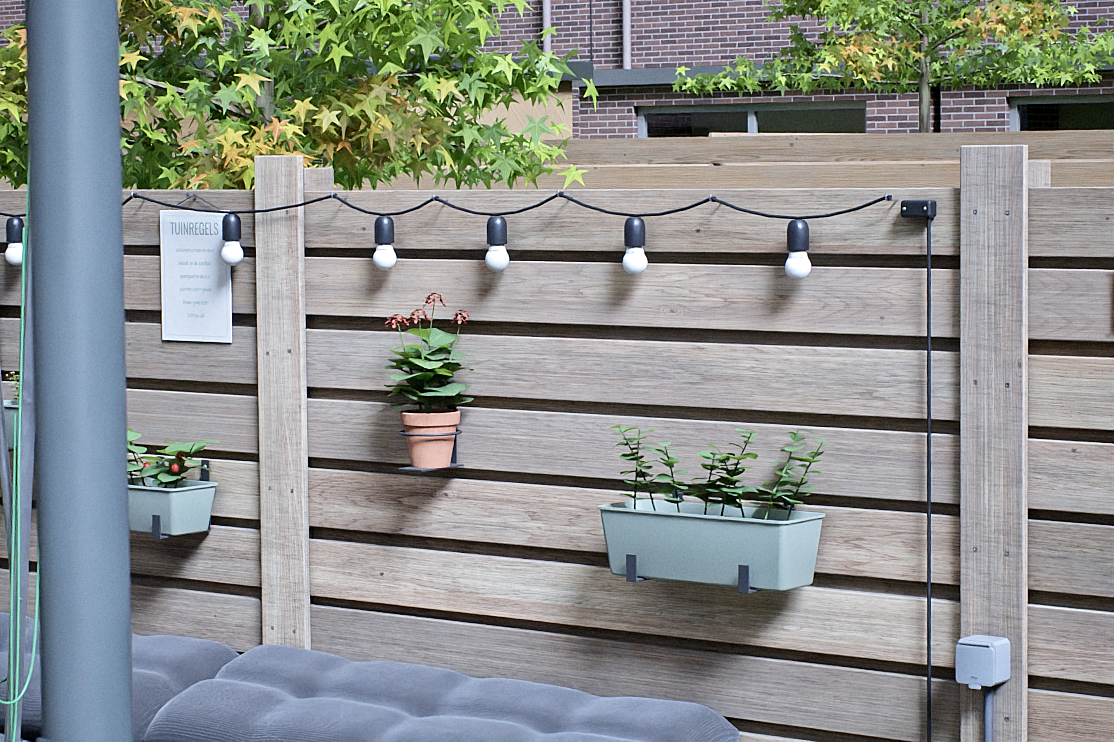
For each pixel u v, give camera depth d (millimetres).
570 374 5273
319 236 5640
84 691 1476
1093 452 4622
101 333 1468
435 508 5493
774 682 5036
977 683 4696
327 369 5649
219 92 8564
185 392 5904
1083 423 4632
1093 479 4625
